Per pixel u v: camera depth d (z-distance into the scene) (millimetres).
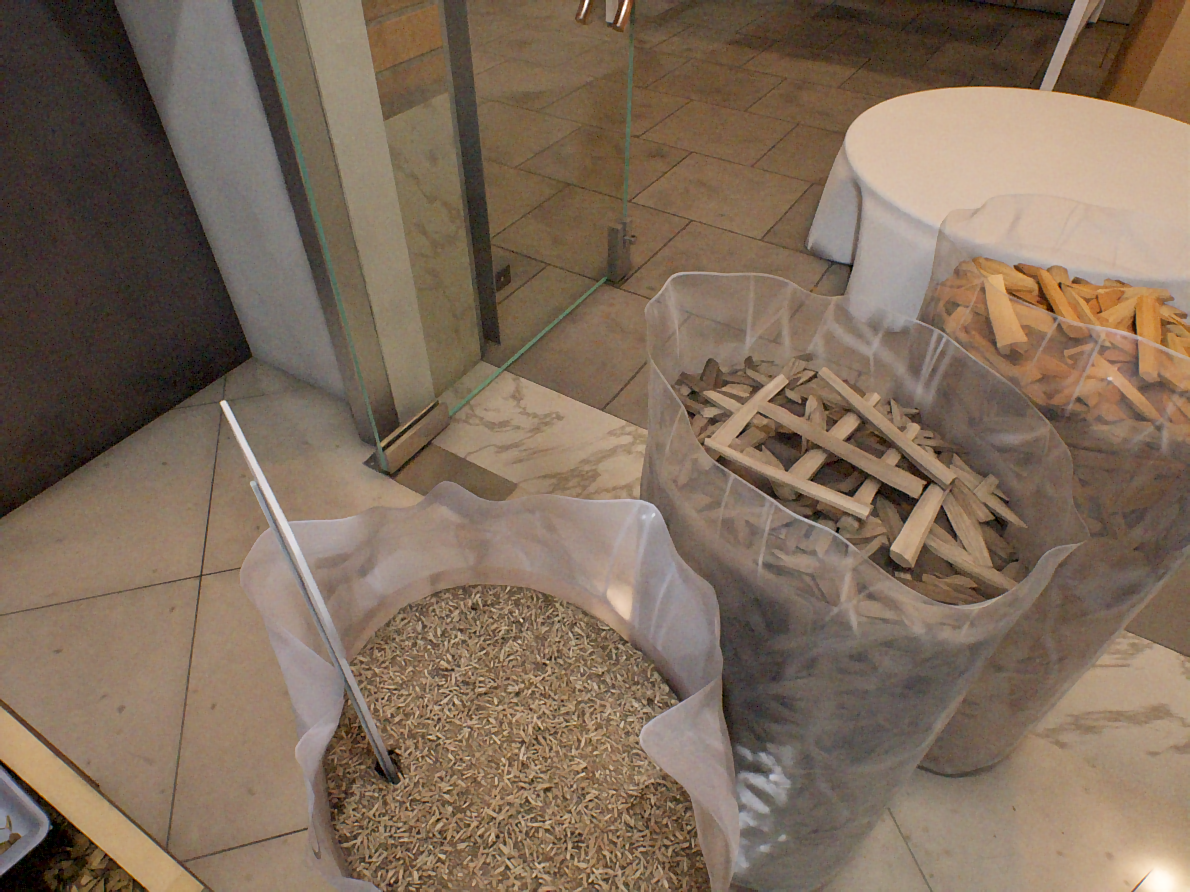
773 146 2409
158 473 1359
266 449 1406
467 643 583
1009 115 1926
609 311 1740
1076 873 906
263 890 884
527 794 495
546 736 524
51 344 1244
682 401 642
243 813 945
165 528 1269
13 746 391
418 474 1362
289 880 892
